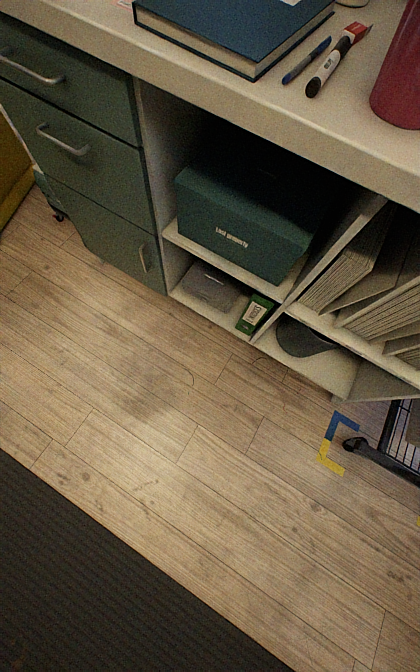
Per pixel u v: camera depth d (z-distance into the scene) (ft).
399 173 0.901
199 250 2.272
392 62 0.848
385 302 1.740
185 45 1.020
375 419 3.503
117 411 3.269
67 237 4.134
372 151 0.896
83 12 1.060
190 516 2.936
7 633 2.465
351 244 1.642
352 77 1.053
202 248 2.282
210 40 0.950
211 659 2.520
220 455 3.187
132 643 2.514
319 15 1.141
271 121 0.985
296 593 2.768
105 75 1.257
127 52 1.064
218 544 2.865
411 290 1.544
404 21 0.783
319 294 2.036
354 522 3.049
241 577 2.778
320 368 3.292
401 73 0.833
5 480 2.899
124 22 1.058
